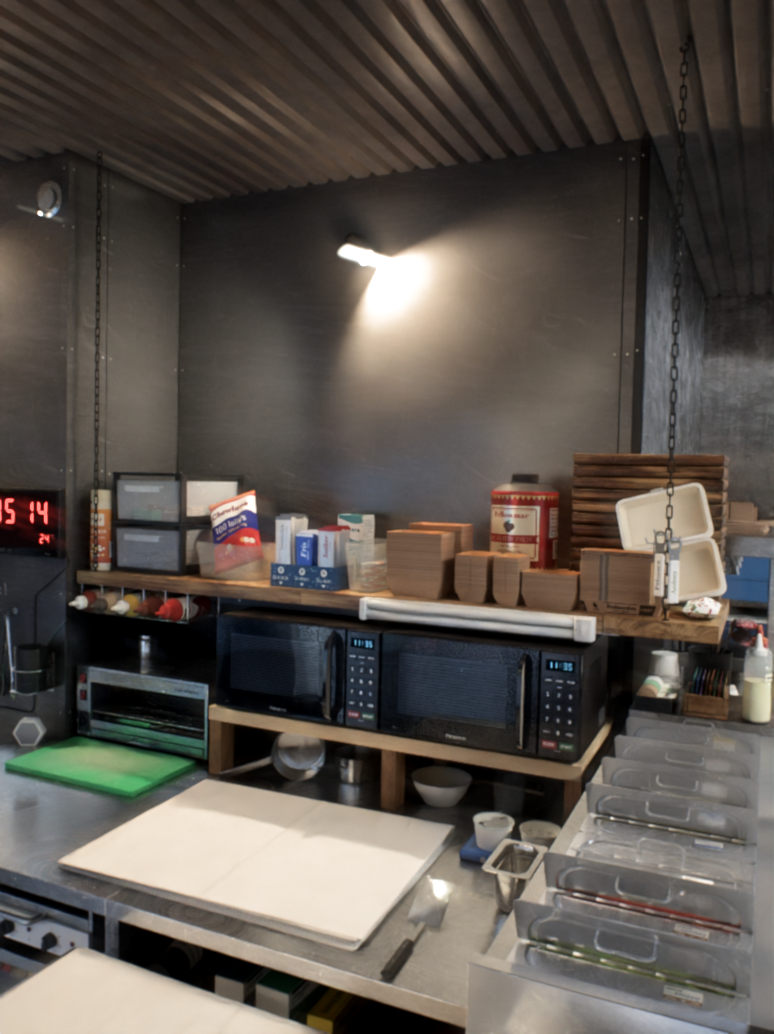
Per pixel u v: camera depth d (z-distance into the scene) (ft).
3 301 9.821
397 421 9.895
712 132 8.456
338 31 6.767
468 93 7.858
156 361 10.801
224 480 10.951
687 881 4.221
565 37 6.717
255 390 10.711
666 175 9.671
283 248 10.477
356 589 8.288
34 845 6.876
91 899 6.093
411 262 9.762
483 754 7.390
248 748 9.469
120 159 9.549
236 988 5.921
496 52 6.971
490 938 5.636
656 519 7.690
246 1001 5.942
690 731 6.993
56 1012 5.212
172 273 11.018
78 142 9.157
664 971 4.054
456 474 9.606
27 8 6.434
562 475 9.096
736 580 14.486
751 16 6.324
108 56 7.205
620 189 8.751
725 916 4.251
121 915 5.977
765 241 12.282
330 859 6.643
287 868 6.473
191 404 11.138
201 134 8.853
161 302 10.843
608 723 8.305
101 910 6.056
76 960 5.780
